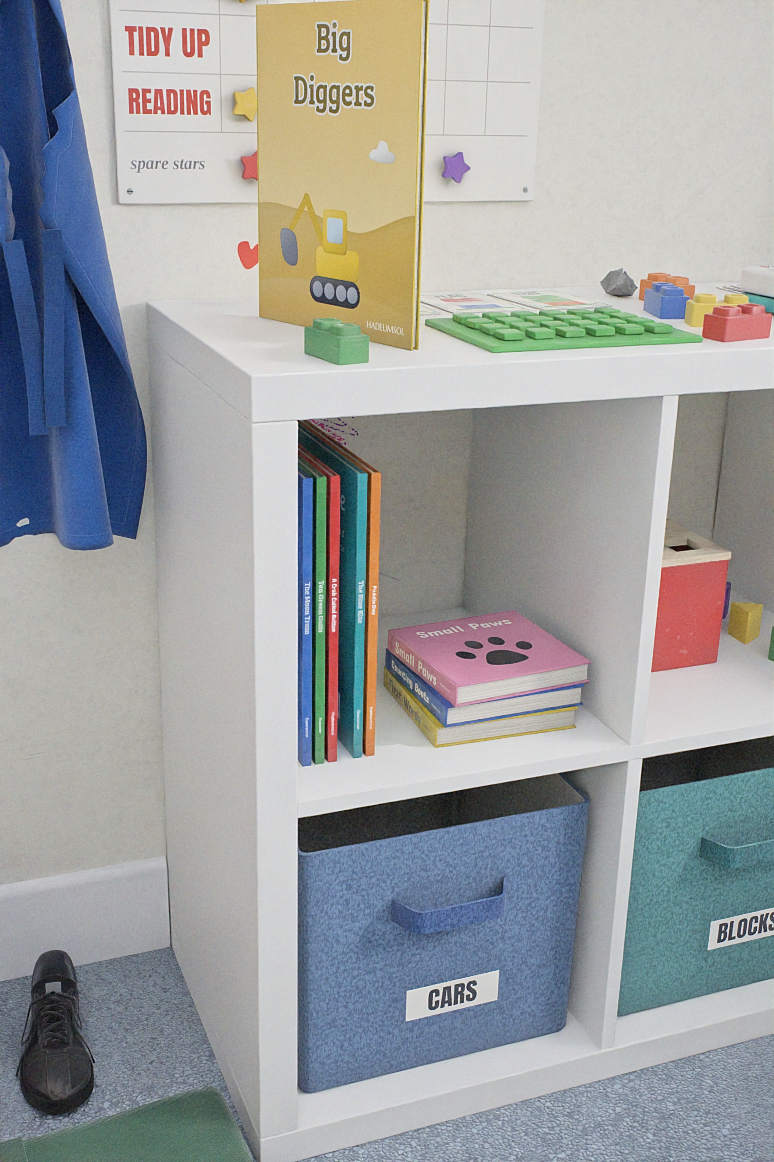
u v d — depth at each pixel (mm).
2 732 1471
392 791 1207
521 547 1463
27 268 1190
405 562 1585
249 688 1135
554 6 1427
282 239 1234
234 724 1200
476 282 1499
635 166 1523
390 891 1287
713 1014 1473
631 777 1304
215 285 1393
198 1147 1251
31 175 1245
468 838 1299
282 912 1204
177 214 1356
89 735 1510
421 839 1279
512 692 1286
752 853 1404
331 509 1159
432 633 1372
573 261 1534
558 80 1456
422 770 1234
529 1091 1392
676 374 1167
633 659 1267
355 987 1312
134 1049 1455
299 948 1279
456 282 1490
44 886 1540
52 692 1477
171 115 1316
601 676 1327
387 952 1312
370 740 1252
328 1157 1315
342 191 1159
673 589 1427
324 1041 1321
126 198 1326
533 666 1299
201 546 1248
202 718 1324
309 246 1207
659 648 1447
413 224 1103
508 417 1459
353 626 1211
